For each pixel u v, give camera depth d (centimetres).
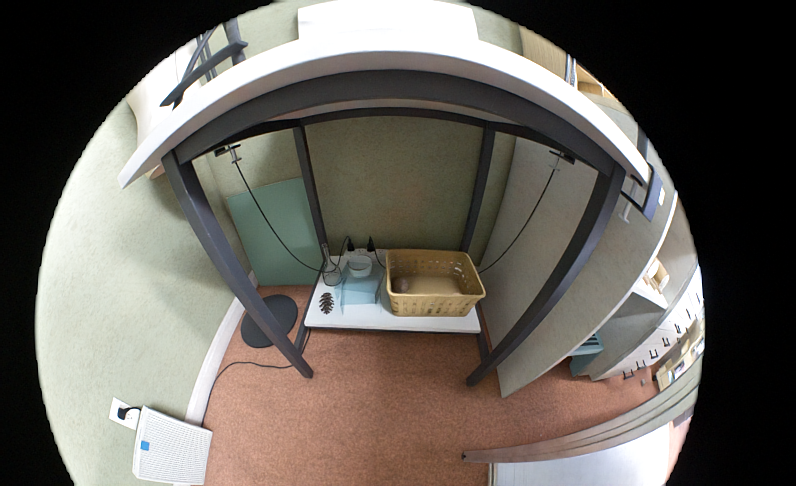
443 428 56.0
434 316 58.8
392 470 50.0
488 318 74.8
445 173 54.0
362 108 34.1
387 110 34.3
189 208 17.3
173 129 5.5
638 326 25.0
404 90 8.9
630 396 41.2
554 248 34.1
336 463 51.9
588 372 54.4
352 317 60.5
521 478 27.2
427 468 49.3
